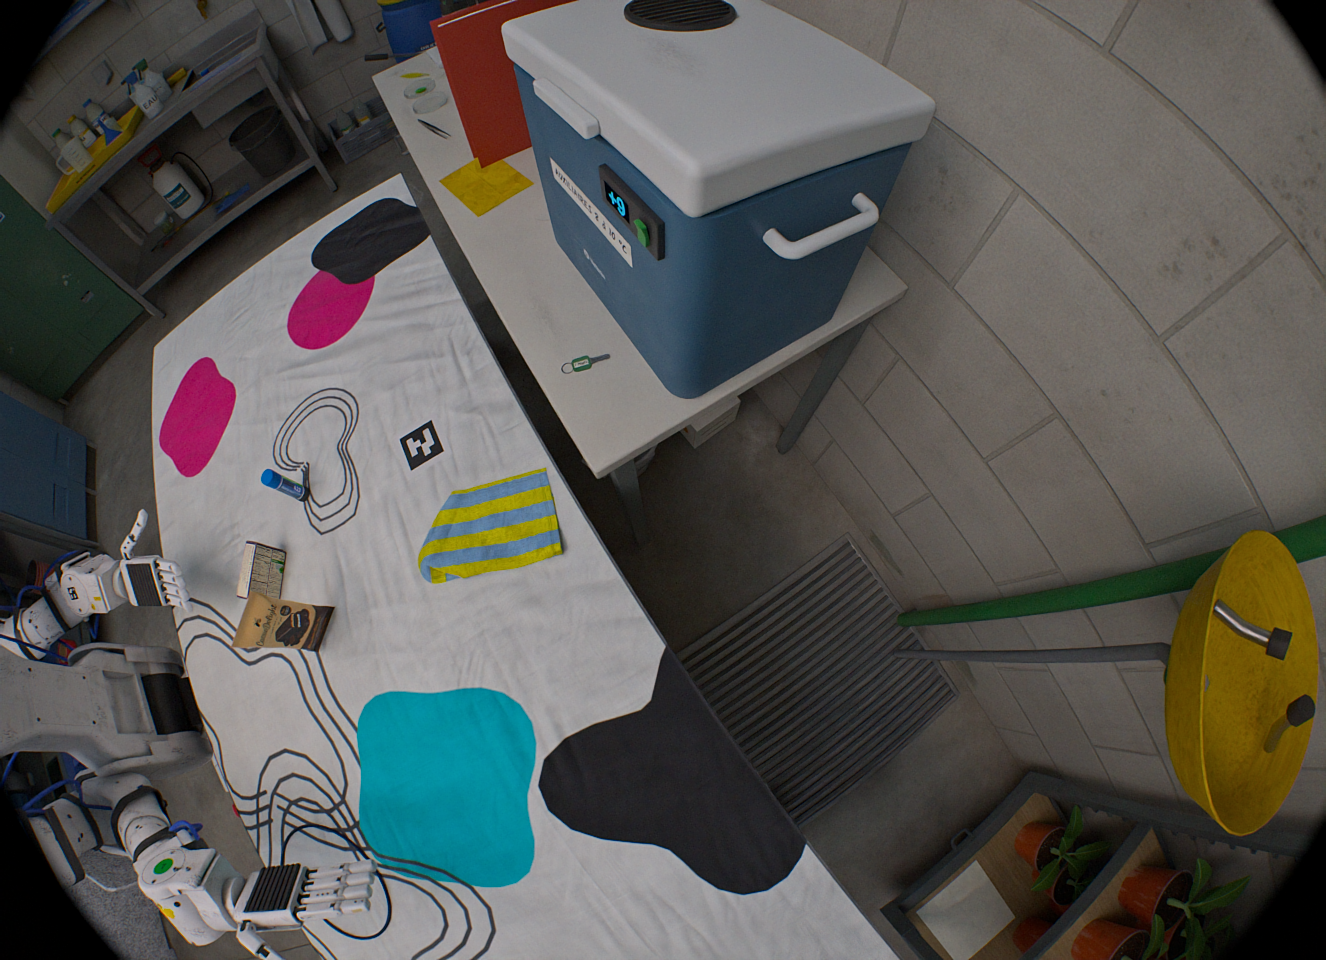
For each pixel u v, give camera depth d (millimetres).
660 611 1295
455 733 546
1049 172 416
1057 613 755
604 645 596
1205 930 293
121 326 1562
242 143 1445
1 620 309
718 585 1322
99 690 376
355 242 850
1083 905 493
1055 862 708
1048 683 852
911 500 1065
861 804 1095
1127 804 609
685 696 574
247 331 775
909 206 641
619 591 621
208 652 553
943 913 810
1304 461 252
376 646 582
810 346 692
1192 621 237
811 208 410
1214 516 391
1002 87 398
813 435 1342
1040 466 665
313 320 779
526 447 690
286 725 527
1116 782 704
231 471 667
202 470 666
